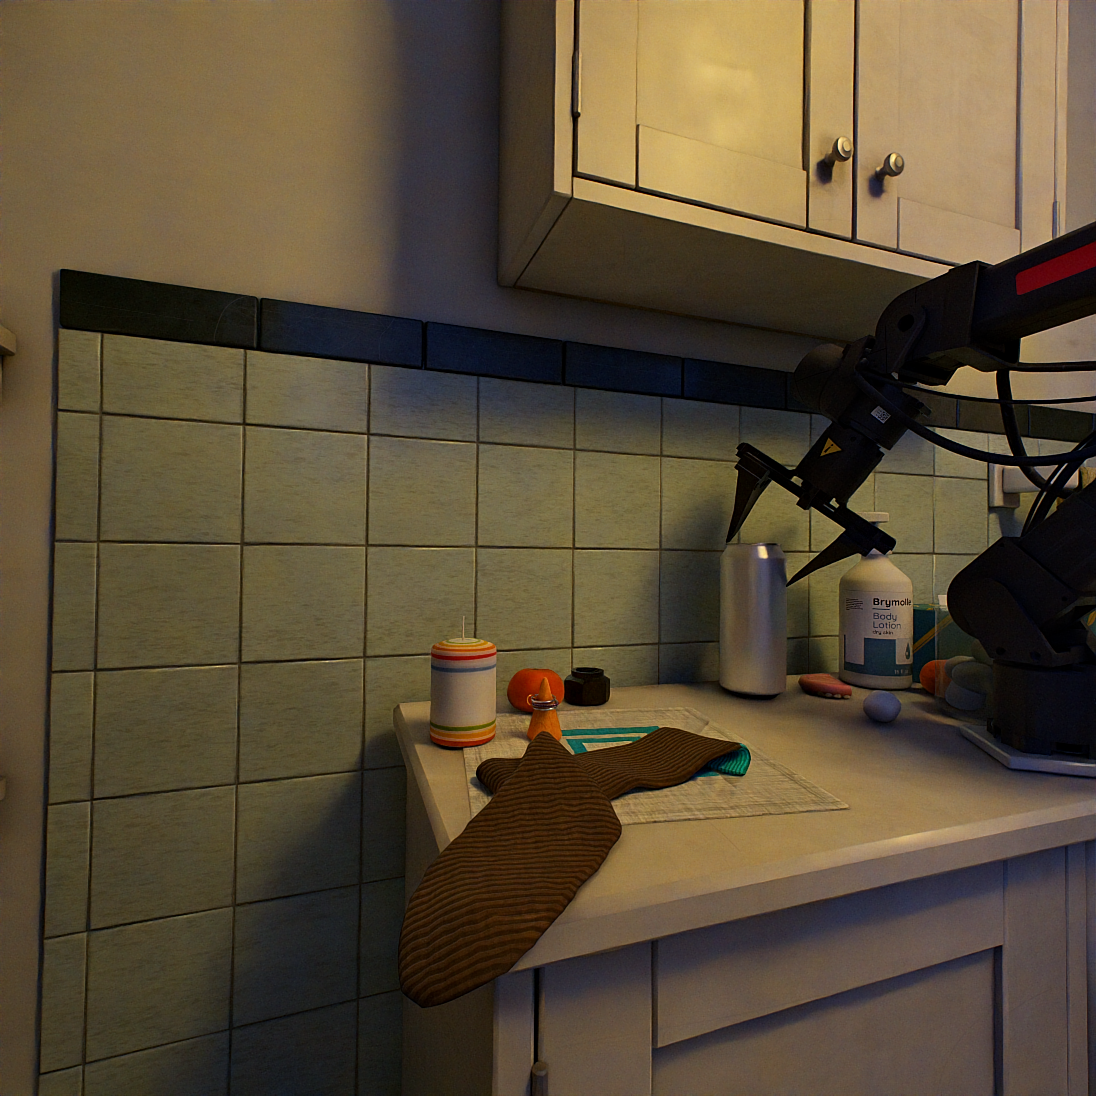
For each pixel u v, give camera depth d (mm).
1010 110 638
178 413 515
